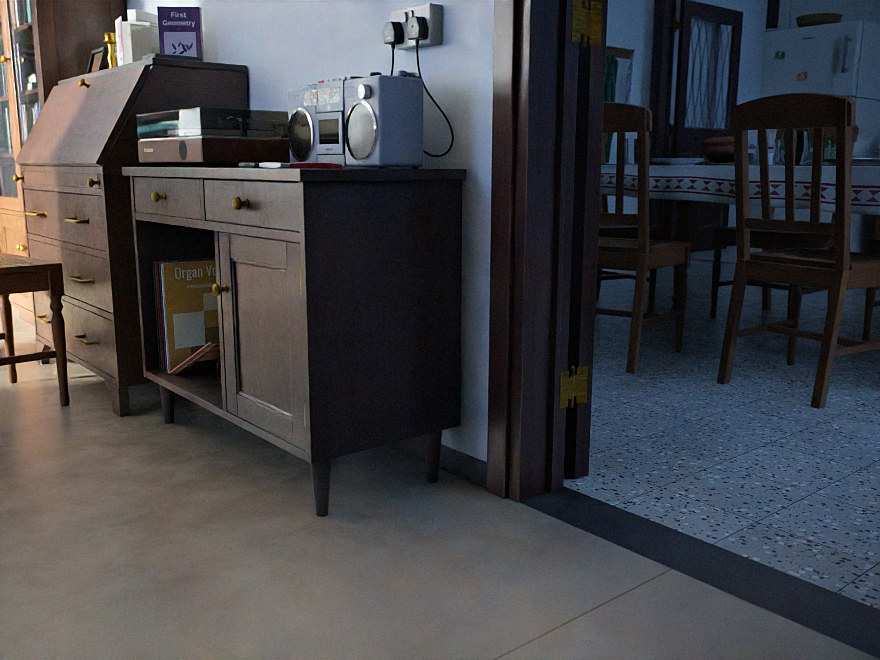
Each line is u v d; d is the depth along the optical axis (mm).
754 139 7941
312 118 1938
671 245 3173
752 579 1529
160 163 2286
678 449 2231
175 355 2373
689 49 6802
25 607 1424
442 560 1599
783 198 2920
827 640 1334
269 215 1723
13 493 1916
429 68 1928
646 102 6812
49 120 2911
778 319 4135
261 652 1295
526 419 1851
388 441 1838
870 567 1578
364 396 1776
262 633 1348
